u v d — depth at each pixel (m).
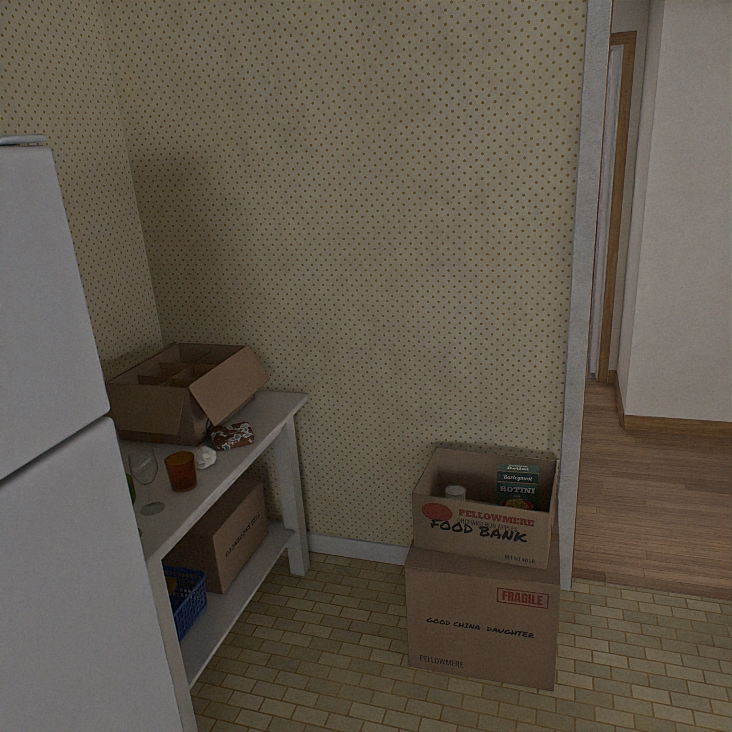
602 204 3.883
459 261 2.016
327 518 2.562
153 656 1.286
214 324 2.386
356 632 2.192
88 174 2.058
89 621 1.099
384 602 2.324
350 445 2.399
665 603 2.233
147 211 2.295
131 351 2.311
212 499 1.687
